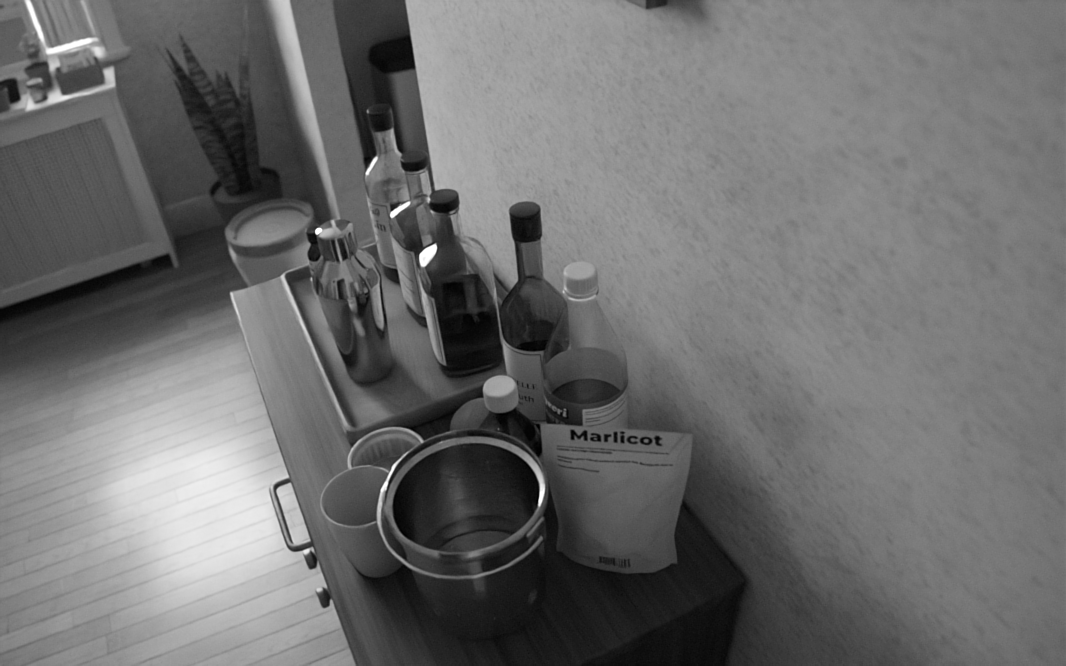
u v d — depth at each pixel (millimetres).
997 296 427
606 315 943
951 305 461
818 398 616
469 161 1221
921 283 479
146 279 3025
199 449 2288
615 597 807
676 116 668
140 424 2389
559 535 837
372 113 1101
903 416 532
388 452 970
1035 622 470
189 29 2845
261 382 1109
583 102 814
